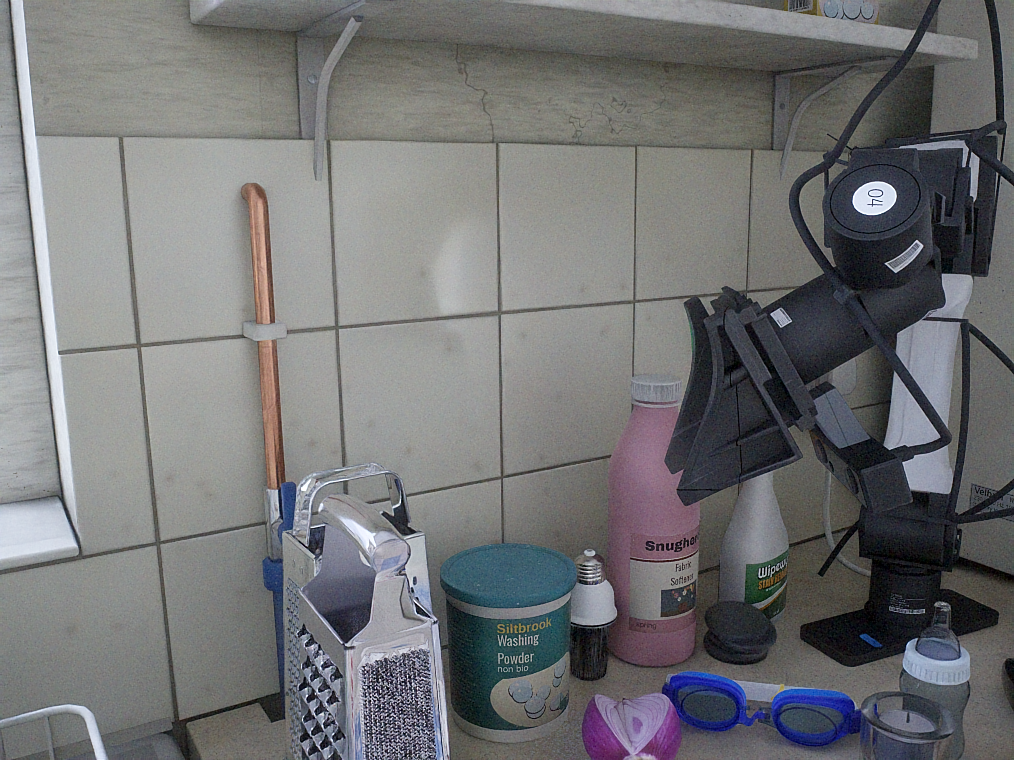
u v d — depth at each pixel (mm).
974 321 958
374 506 793
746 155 950
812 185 1009
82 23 621
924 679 645
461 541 846
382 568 475
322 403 753
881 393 1135
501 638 683
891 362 532
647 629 802
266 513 721
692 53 830
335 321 749
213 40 667
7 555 643
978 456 971
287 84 701
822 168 597
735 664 816
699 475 575
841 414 588
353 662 475
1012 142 899
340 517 508
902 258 512
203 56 666
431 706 500
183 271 678
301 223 718
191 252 678
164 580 709
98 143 633
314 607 516
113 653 697
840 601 939
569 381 880
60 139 620
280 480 716
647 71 875
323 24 648
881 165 518
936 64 901
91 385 657
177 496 703
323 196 724
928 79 1094
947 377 800
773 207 983
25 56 621
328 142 720
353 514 500
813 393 600
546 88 820
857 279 538
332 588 552
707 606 933
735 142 948
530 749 695
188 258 678
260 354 695
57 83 619
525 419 861
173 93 659
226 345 704
